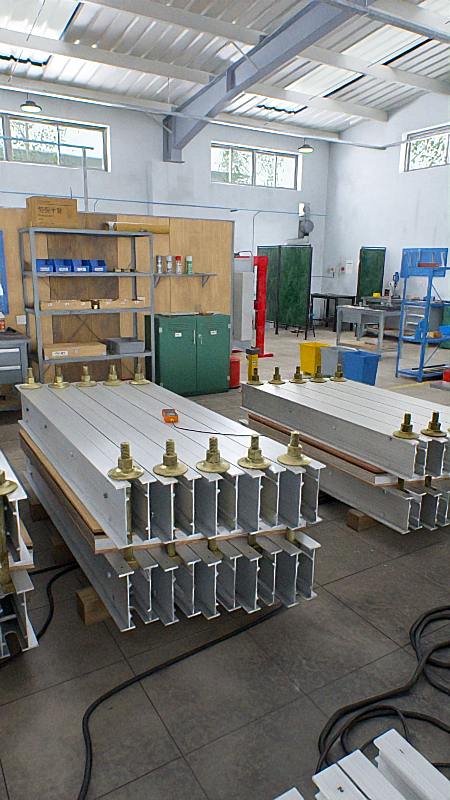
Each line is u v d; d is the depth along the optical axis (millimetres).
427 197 10671
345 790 1032
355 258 12499
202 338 6157
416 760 1097
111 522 2176
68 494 2503
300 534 2395
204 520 2202
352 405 3564
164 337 5911
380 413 3384
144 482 2029
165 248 6130
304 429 3631
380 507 3112
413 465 2871
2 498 1950
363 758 1100
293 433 2230
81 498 2444
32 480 3542
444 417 3318
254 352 6306
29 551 2082
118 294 5965
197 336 6117
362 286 11561
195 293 6447
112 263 5856
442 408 3525
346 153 12370
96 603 2323
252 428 4066
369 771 1072
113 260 5854
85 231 5151
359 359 6620
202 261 6403
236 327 6766
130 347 5688
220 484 2243
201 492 2197
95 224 5674
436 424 2952
